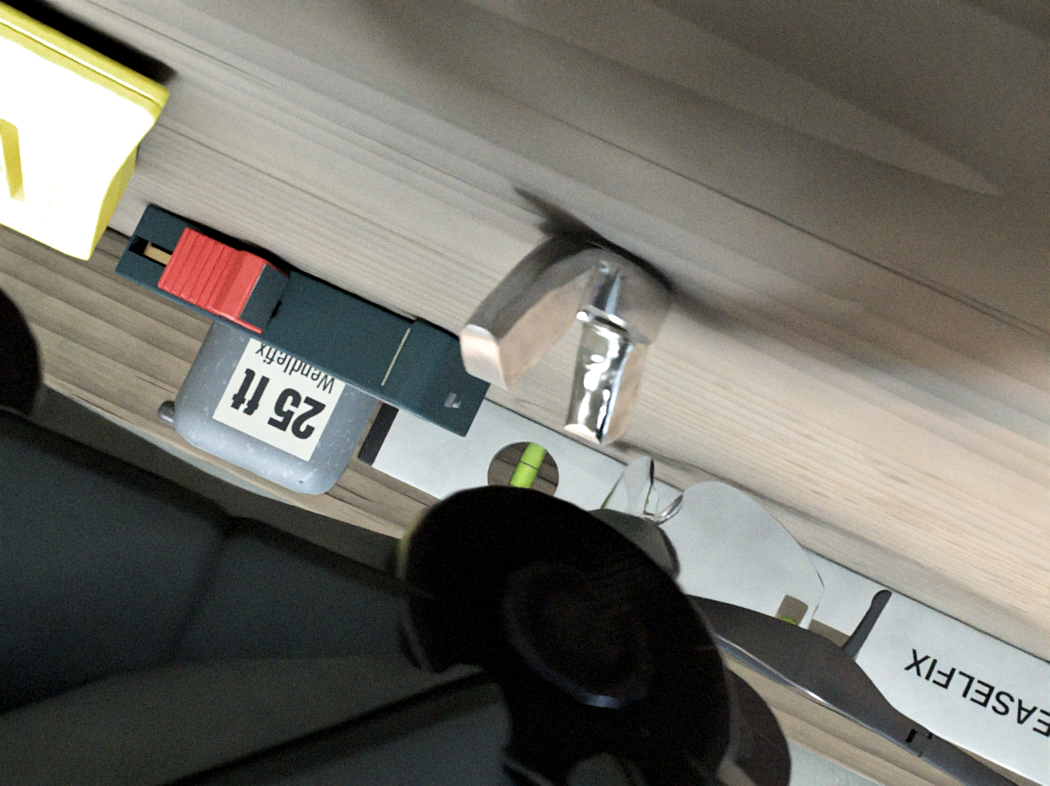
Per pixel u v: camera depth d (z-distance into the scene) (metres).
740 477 0.351
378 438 0.592
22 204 0.231
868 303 0.104
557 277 0.122
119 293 0.663
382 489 0.652
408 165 0.137
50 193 0.206
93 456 0.051
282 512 0.058
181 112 0.173
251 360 0.482
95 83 0.140
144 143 0.228
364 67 0.105
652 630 0.061
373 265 0.252
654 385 0.231
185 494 0.052
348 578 0.054
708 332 0.152
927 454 0.165
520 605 0.057
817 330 0.123
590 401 0.141
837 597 0.581
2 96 0.155
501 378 0.121
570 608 0.059
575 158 0.102
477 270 0.191
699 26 0.066
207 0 0.107
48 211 0.225
